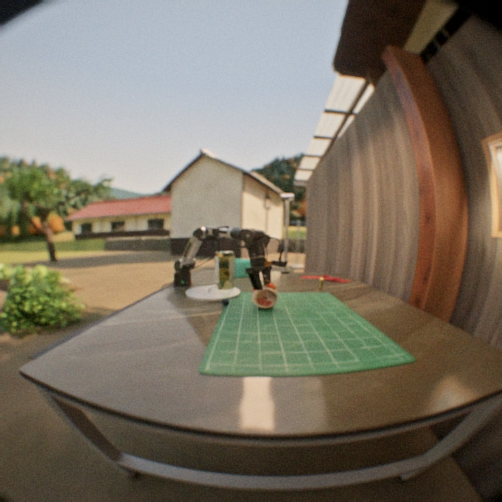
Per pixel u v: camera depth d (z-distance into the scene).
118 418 0.218
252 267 0.629
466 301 0.562
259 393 0.271
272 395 0.265
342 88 0.963
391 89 0.578
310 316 0.613
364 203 1.178
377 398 0.230
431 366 0.282
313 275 1.378
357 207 1.290
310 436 0.182
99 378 0.264
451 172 0.532
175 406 0.229
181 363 0.350
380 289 0.996
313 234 2.666
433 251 0.606
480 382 0.191
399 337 0.428
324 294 0.874
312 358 0.371
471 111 0.353
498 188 0.386
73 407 0.274
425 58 0.370
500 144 0.311
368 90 0.922
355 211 1.329
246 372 0.328
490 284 0.456
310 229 2.849
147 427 0.215
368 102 0.823
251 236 0.656
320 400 0.246
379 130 0.825
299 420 0.206
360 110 0.949
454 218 0.567
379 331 0.472
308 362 0.357
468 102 0.340
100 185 6.868
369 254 1.144
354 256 1.370
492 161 0.373
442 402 0.181
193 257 0.975
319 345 0.425
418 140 0.567
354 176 1.277
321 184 2.171
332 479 0.273
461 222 0.566
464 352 0.298
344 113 1.243
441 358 0.300
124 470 0.310
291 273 1.457
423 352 0.339
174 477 0.285
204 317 0.605
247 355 0.389
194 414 0.217
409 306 0.659
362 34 0.422
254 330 0.515
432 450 0.259
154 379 0.290
